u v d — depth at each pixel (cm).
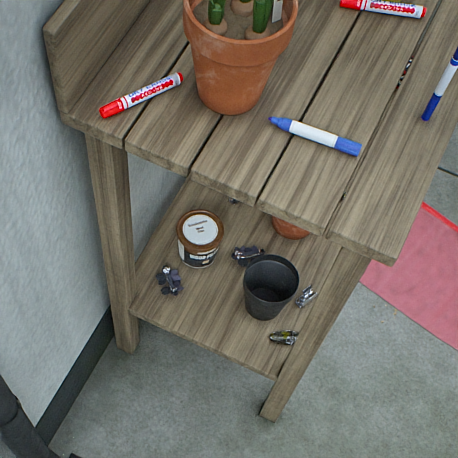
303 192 85.9
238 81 82.3
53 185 99.5
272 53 78.3
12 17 71.7
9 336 109.5
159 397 165.7
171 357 169.7
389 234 84.3
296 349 123.9
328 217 84.8
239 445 162.4
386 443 164.7
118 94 89.9
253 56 77.4
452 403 169.4
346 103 91.6
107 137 88.6
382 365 172.1
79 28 80.9
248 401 166.6
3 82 75.6
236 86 83.3
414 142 89.8
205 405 165.6
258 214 155.0
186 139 87.9
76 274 125.9
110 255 125.1
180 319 144.3
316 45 95.0
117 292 138.7
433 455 164.2
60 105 87.1
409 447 164.6
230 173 86.3
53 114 89.8
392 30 97.0
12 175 86.8
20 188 90.4
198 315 144.9
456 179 194.6
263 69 81.6
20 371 121.4
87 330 148.7
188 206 154.7
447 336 175.8
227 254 150.7
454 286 181.6
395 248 83.6
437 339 175.7
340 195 86.1
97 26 84.9
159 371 168.1
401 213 85.6
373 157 88.5
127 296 139.3
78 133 99.5
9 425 106.8
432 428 166.7
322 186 86.4
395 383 170.5
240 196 86.6
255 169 86.8
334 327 175.3
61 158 98.0
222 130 88.7
